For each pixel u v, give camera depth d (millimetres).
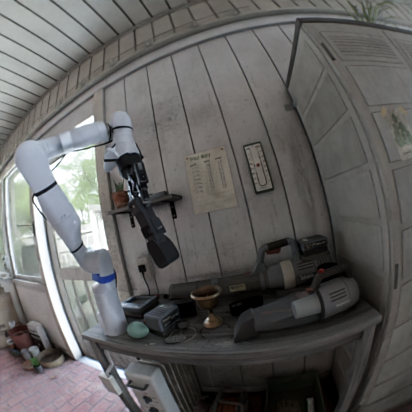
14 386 496
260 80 819
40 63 971
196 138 912
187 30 881
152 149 986
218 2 833
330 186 631
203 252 878
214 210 867
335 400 395
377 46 265
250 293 720
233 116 858
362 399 209
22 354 940
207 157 888
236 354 370
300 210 751
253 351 362
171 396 510
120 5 774
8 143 1624
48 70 1091
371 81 295
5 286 1771
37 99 1352
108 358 540
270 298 624
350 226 516
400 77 248
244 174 834
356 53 302
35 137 1402
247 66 841
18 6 357
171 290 744
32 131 1359
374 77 289
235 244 834
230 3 817
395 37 220
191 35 926
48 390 641
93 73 1113
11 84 981
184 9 909
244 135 840
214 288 592
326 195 696
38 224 1352
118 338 517
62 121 1287
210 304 524
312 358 662
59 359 1073
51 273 1345
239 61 855
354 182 445
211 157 882
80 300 1284
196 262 886
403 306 240
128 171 499
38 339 1196
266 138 808
